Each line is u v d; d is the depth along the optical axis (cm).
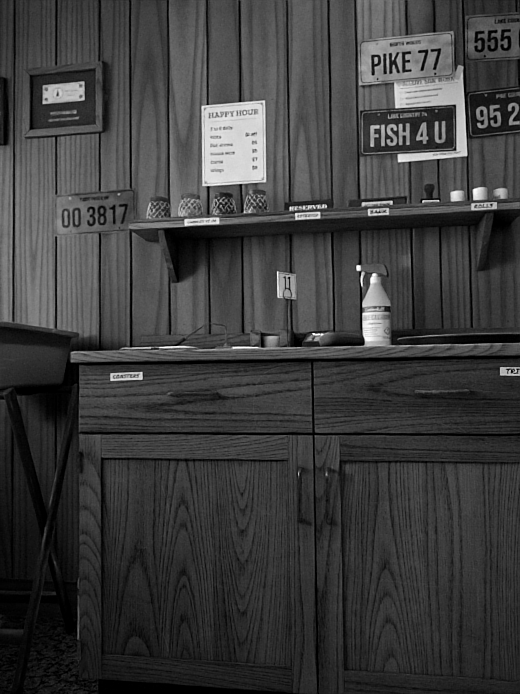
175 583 142.0
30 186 207.6
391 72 188.9
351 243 189.0
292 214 175.3
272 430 139.2
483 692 129.5
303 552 136.9
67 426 182.5
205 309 195.8
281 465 139.1
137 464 144.7
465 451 132.2
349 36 191.8
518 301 180.3
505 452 130.8
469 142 184.5
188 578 141.6
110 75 204.5
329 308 189.3
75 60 206.8
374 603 134.5
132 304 200.1
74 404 186.6
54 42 208.4
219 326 194.8
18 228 207.7
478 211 167.1
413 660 132.7
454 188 184.7
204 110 198.3
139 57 203.1
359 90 190.7
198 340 192.8
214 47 198.9
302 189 192.3
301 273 191.2
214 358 140.6
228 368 141.5
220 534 140.8
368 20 191.1
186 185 198.6
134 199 201.0
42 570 162.5
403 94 188.2
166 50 201.6
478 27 185.2
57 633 187.0
